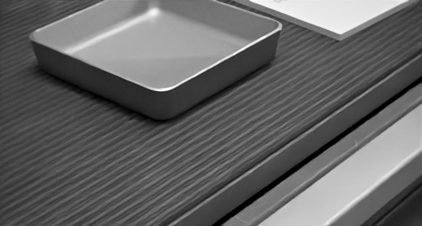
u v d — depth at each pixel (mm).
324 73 763
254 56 750
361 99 742
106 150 672
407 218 810
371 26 834
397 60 780
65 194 629
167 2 840
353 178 698
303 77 758
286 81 753
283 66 774
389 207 802
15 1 885
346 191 684
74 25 789
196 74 700
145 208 615
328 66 773
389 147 732
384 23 838
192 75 698
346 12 843
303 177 691
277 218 658
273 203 665
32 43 753
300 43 808
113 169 652
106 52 788
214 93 732
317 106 720
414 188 829
